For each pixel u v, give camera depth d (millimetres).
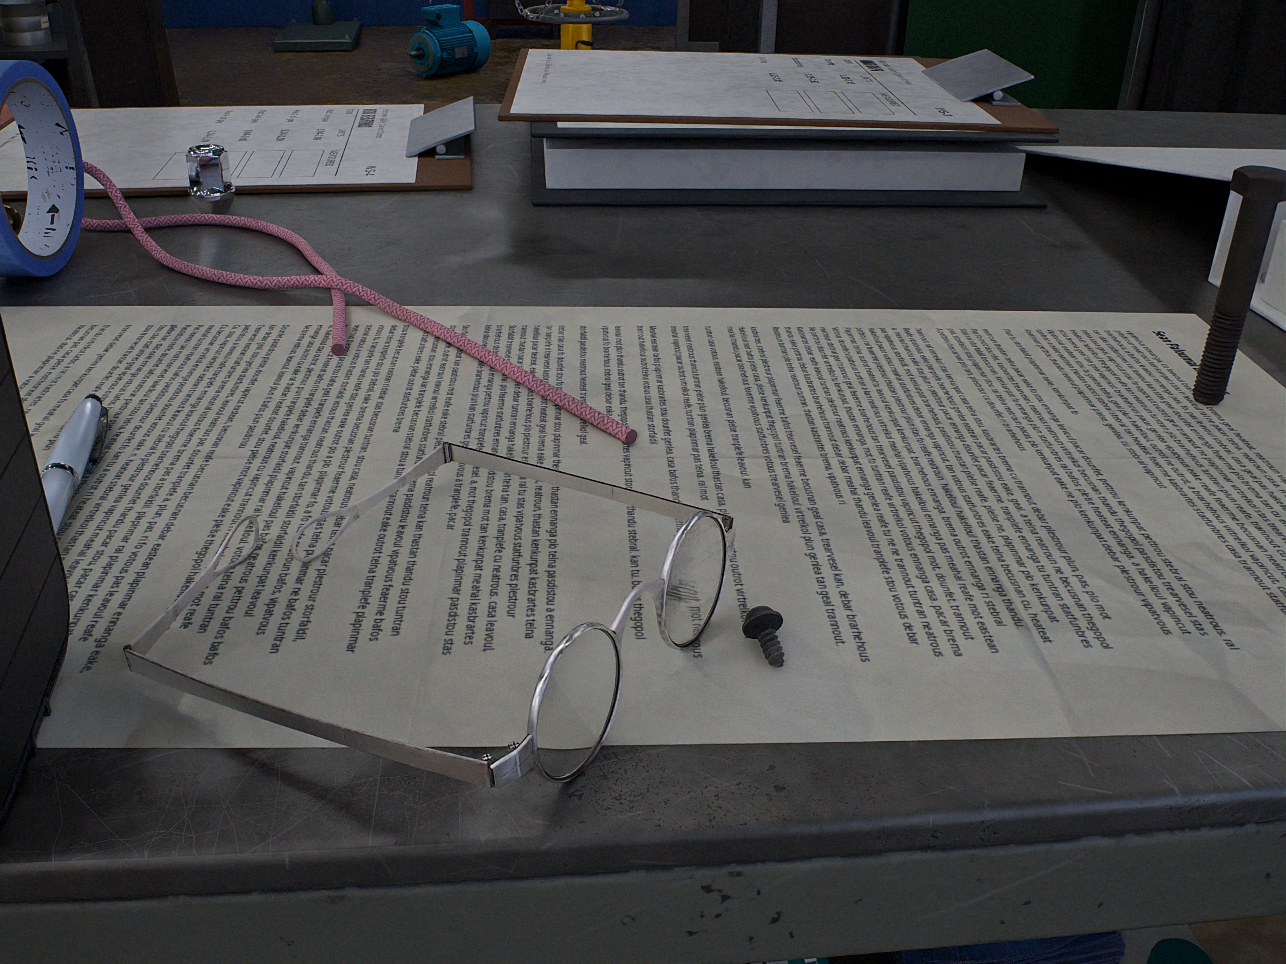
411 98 4960
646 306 514
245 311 498
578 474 380
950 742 272
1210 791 260
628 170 663
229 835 241
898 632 309
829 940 268
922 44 3080
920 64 829
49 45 4591
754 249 588
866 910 265
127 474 372
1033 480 384
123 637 298
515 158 736
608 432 403
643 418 417
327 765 261
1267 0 2362
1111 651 304
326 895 245
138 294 514
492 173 703
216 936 247
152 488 365
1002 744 272
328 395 427
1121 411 432
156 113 813
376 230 601
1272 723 280
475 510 358
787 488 375
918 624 313
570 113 653
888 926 268
